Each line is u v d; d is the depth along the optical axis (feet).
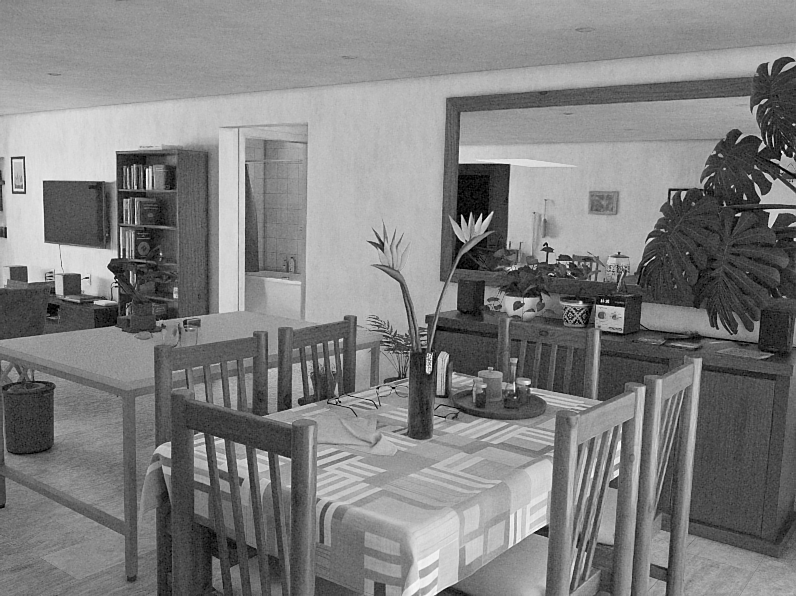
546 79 14.577
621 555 7.396
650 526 7.738
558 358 13.179
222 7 10.849
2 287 28.390
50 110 25.274
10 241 27.724
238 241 21.698
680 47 12.593
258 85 18.261
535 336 11.068
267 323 14.365
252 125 19.693
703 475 11.857
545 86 14.602
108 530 11.475
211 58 14.879
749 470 11.439
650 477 7.658
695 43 12.259
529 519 7.243
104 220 23.519
